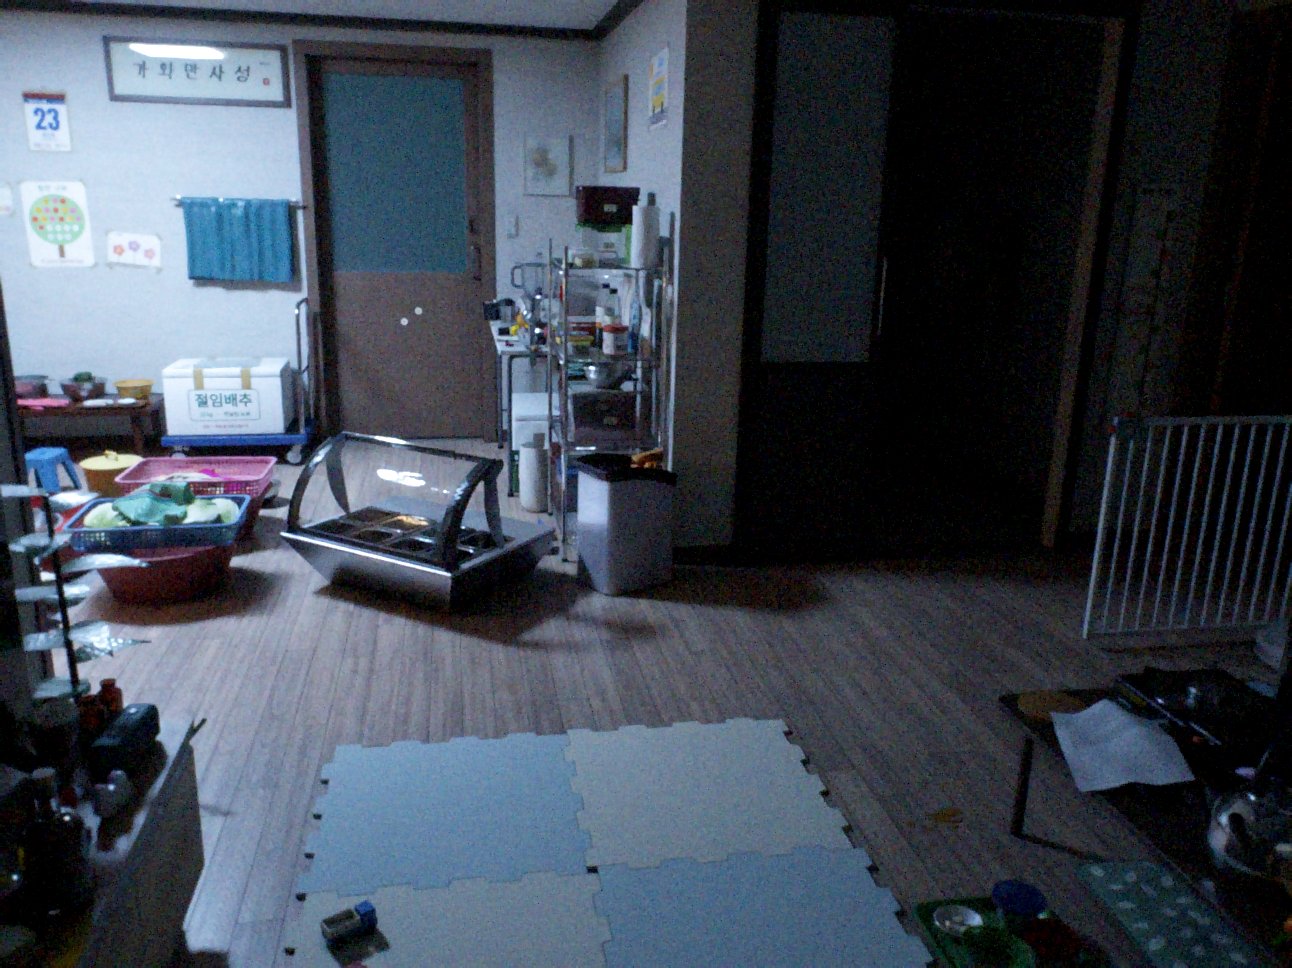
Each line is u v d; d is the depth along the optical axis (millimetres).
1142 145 4028
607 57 5366
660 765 2659
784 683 3147
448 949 1996
